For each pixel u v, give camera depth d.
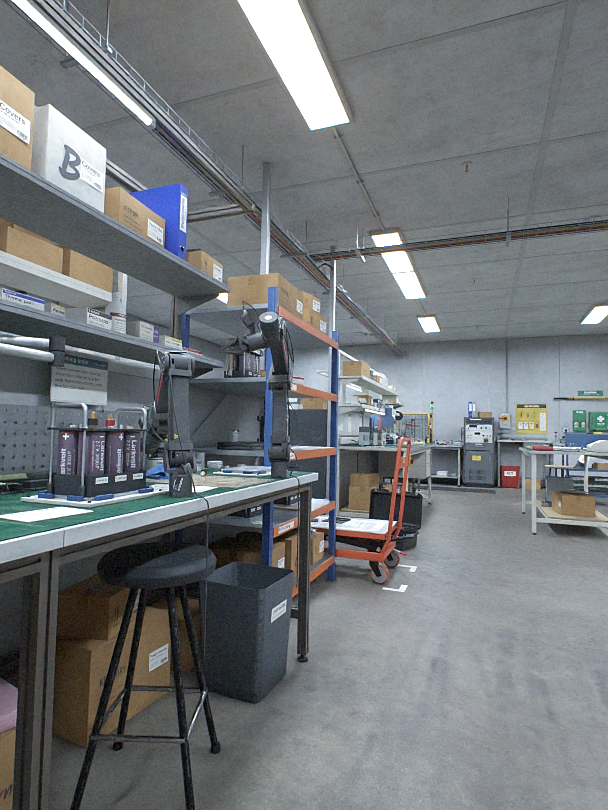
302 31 2.369
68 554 0.903
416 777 1.412
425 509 6.477
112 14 2.347
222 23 2.385
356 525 3.463
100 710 1.261
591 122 3.076
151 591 2.336
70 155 1.479
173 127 1.744
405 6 2.270
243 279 2.574
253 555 2.398
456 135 3.238
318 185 3.931
